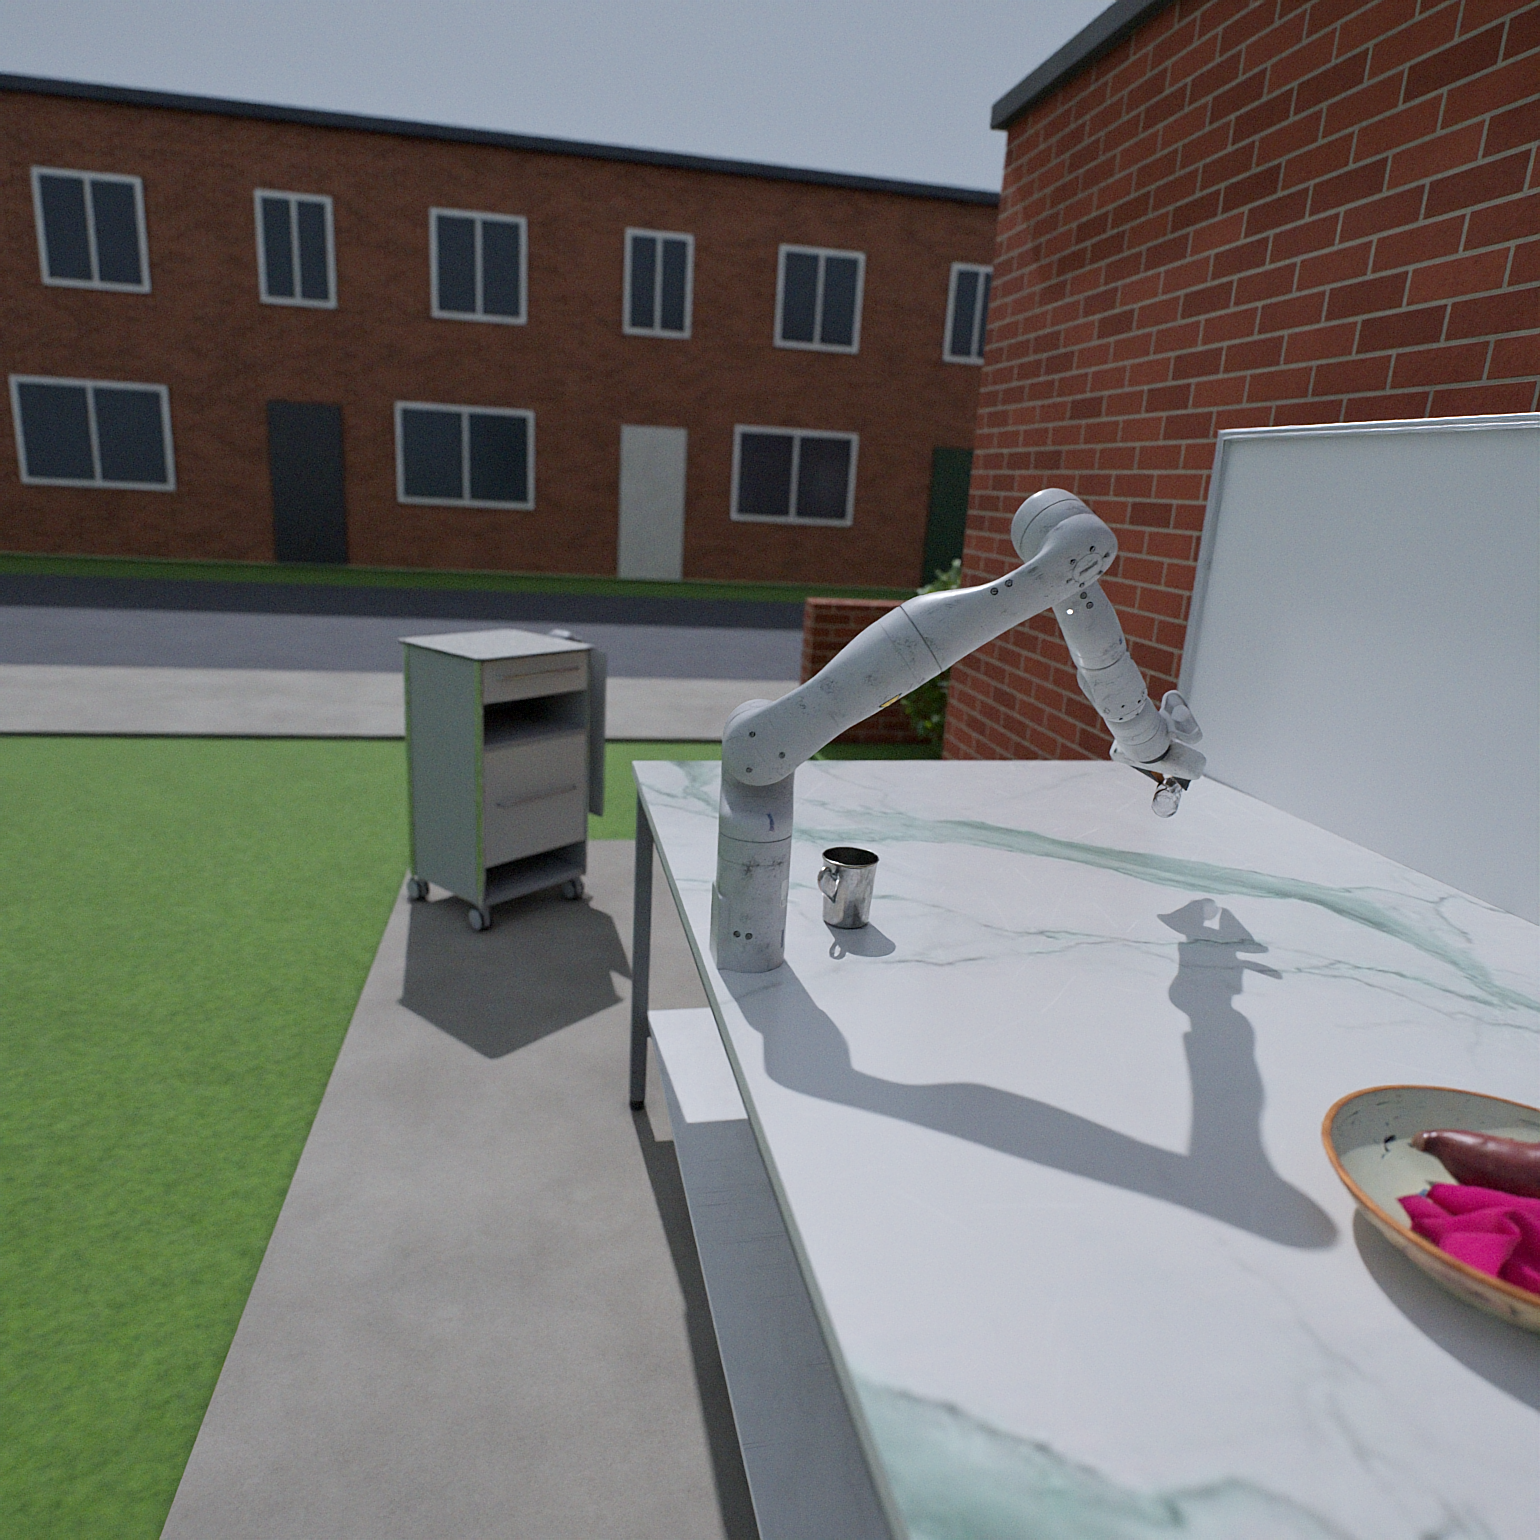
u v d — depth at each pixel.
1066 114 3.318
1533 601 1.611
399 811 4.529
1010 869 1.713
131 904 3.445
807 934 1.417
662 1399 1.654
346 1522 1.430
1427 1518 0.634
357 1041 2.624
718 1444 1.582
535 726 3.410
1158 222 2.807
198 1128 2.324
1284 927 1.539
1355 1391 0.725
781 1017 1.192
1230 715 2.312
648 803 1.947
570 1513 1.462
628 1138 2.304
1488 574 1.687
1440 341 1.906
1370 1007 1.301
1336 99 2.163
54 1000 2.822
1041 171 3.489
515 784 3.245
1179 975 1.360
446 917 3.378
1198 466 2.628
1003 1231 0.864
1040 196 3.496
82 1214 2.042
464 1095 2.425
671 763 2.231
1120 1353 0.746
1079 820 2.001
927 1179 0.924
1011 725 3.700
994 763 2.394
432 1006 2.816
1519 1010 1.317
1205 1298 0.803
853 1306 0.775
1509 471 1.650
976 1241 0.851
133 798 4.489
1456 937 1.540
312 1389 1.633
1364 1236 0.883
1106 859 1.789
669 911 3.530
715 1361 1.732
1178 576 2.710
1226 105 2.521
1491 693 1.682
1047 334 3.442
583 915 3.456
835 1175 0.922
